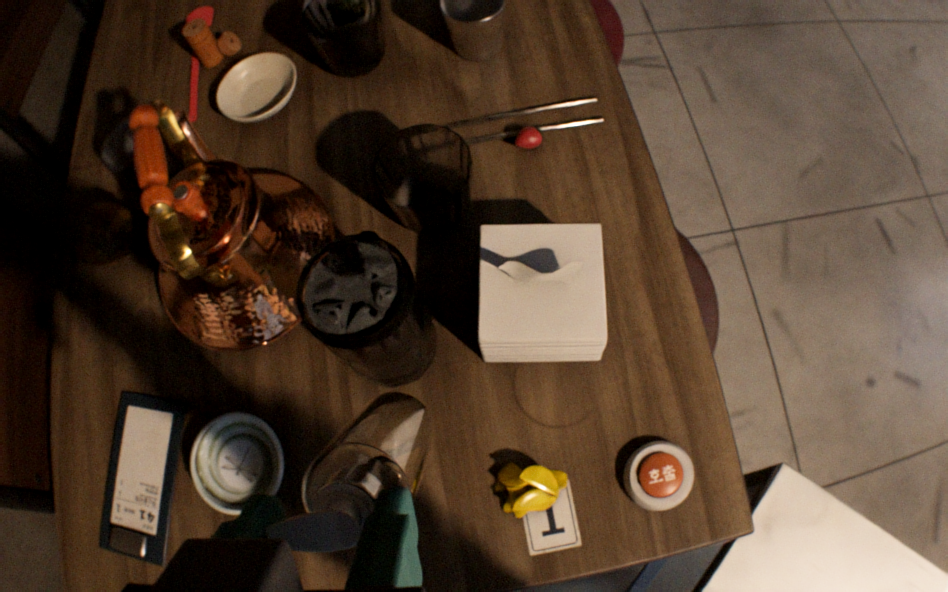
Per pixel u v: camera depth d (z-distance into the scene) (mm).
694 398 570
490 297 544
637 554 526
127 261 672
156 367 624
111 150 655
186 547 151
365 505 241
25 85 865
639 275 616
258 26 780
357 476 251
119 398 615
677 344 589
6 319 622
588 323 529
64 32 1285
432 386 595
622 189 650
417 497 560
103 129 748
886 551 602
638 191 648
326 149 697
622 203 644
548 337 528
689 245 923
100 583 545
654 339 593
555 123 684
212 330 595
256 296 579
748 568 619
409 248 646
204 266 528
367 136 698
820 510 631
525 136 655
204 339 605
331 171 686
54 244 748
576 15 738
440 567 537
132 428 598
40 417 647
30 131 1143
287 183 647
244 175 556
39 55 892
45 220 1183
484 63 721
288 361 615
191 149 568
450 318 617
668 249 623
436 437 578
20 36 833
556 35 729
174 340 633
